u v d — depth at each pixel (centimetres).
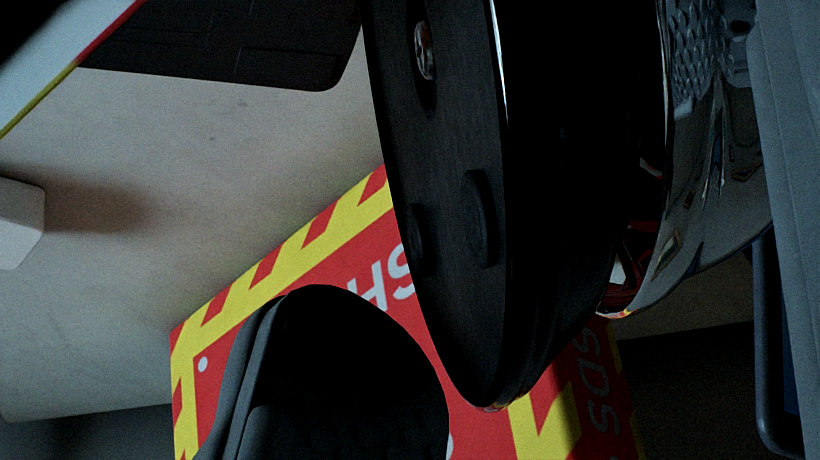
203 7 44.8
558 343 13.2
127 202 63.9
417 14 15.6
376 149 63.3
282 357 15.0
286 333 15.1
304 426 14.6
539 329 12.4
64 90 56.6
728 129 12.7
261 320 15.6
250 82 48.4
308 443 14.4
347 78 58.7
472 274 14.1
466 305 14.8
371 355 15.9
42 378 76.6
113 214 64.5
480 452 52.9
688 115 12.2
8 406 78.8
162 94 57.8
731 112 12.6
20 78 12.0
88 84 56.6
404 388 16.1
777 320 44.8
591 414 51.7
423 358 16.7
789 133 9.0
